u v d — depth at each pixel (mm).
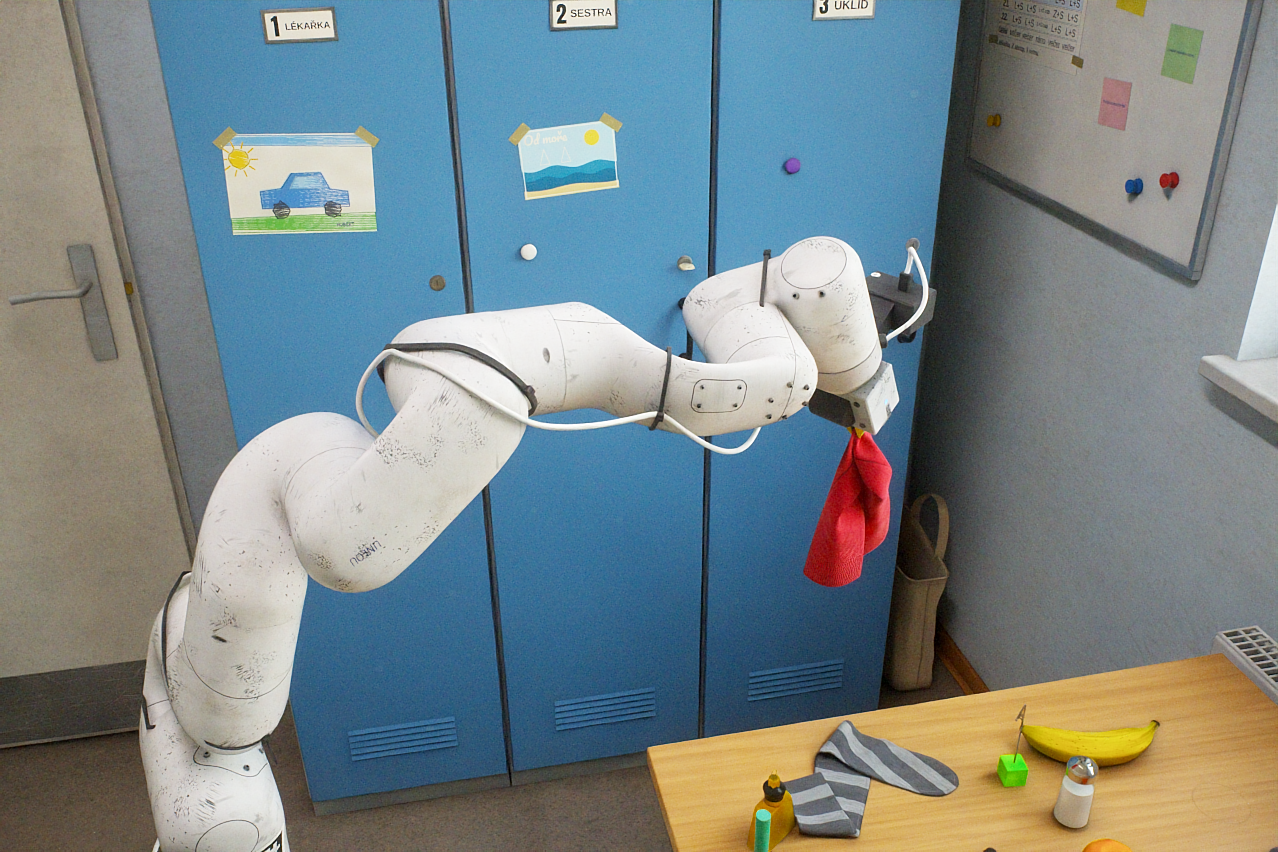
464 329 792
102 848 2111
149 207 2067
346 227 1633
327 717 2040
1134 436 1817
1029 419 2142
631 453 1913
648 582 2048
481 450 738
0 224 1863
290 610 809
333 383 1742
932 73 1710
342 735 2067
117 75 1952
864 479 1074
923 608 2390
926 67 1703
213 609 784
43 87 1781
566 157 1653
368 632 1972
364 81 1545
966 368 2377
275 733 2395
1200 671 1417
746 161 1714
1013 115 2056
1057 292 1998
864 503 1126
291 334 1692
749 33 1624
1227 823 1190
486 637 2030
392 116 1575
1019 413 2177
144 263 2112
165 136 2016
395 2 1506
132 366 2024
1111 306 1842
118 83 1958
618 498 1950
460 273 1703
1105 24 1753
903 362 1942
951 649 2566
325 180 1596
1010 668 2318
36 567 2168
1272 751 1286
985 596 2398
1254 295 1515
